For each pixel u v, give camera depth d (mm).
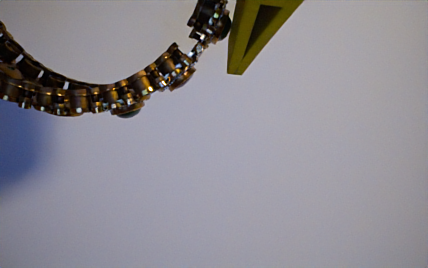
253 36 63
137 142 157
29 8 141
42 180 158
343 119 162
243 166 164
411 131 166
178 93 153
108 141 156
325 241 177
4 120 151
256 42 62
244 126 159
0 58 75
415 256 183
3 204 159
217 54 151
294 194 169
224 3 58
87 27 144
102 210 164
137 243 169
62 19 143
